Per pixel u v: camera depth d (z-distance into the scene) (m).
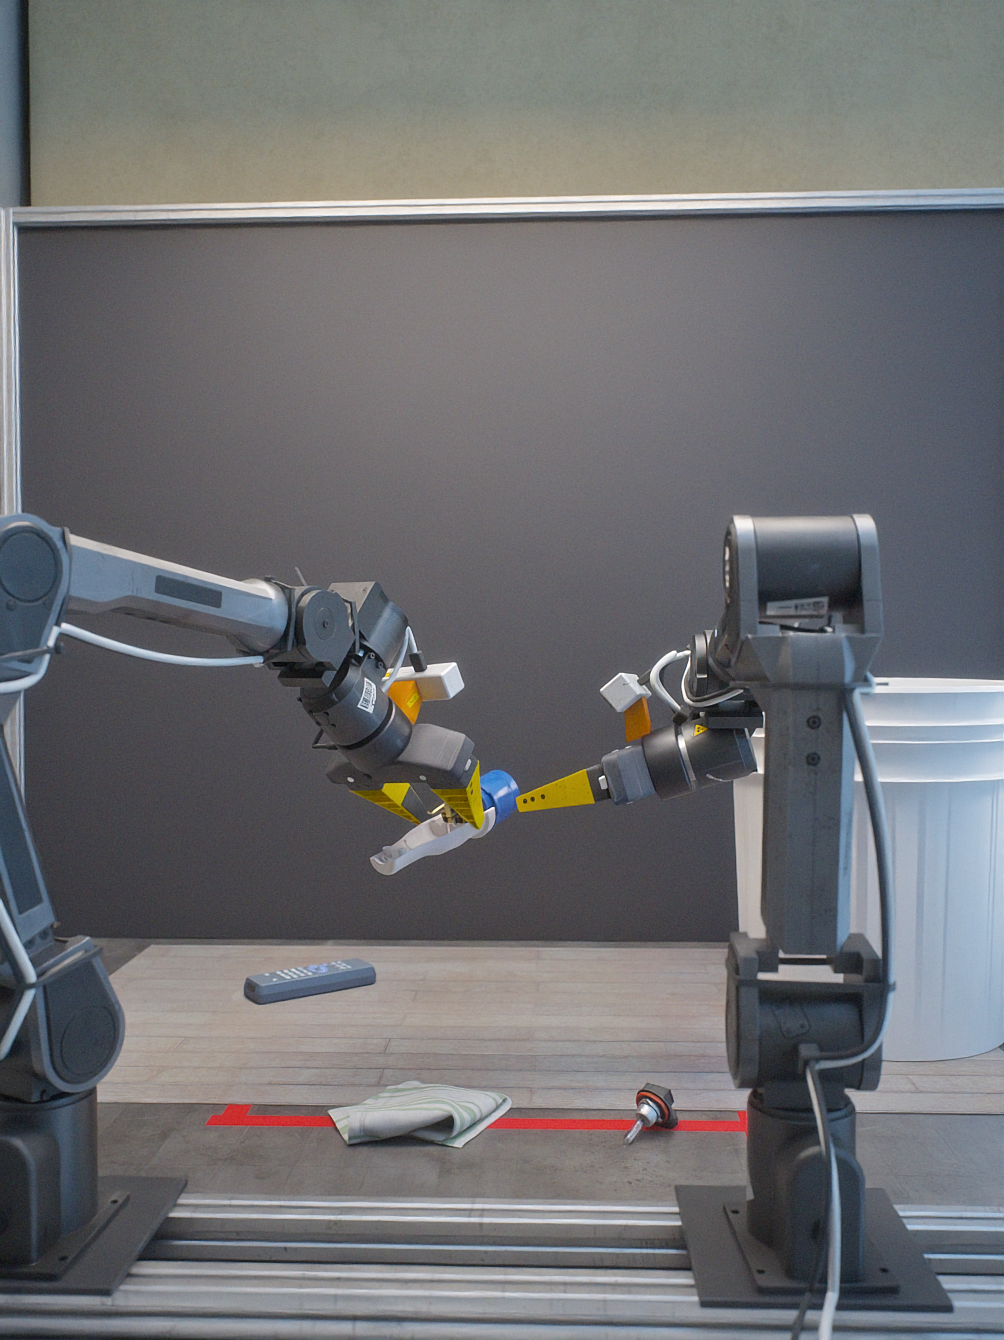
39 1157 0.683
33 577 0.673
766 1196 0.692
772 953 0.694
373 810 1.580
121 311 1.580
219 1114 0.995
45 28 1.701
